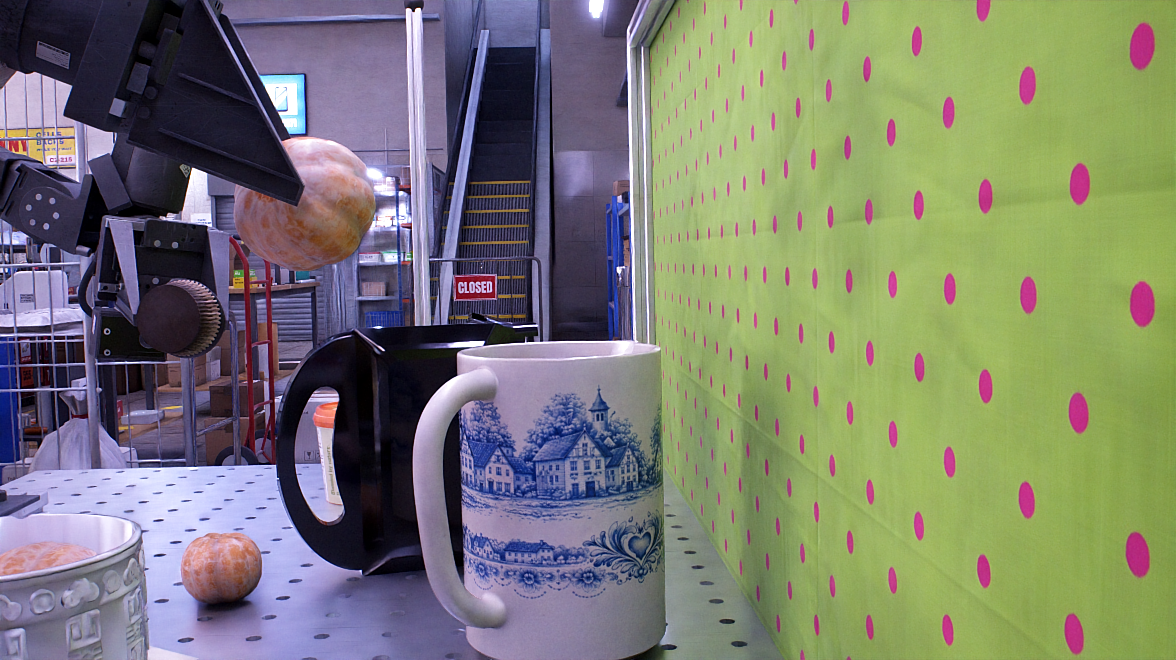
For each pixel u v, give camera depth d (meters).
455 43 15.726
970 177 0.419
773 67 0.753
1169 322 0.287
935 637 0.468
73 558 0.465
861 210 0.561
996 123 0.393
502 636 0.751
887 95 0.514
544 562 0.735
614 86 14.360
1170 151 0.284
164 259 0.935
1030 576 0.374
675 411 1.340
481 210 13.460
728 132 0.932
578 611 0.737
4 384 4.169
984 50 0.401
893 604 0.524
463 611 0.724
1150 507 0.298
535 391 0.728
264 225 0.504
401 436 0.975
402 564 0.994
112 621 0.444
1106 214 0.318
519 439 0.733
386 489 0.975
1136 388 0.304
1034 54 0.361
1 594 0.407
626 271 5.653
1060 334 0.349
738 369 0.916
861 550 0.575
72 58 0.481
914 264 0.485
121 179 0.988
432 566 0.709
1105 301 0.320
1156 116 0.290
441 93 14.316
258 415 5.475
